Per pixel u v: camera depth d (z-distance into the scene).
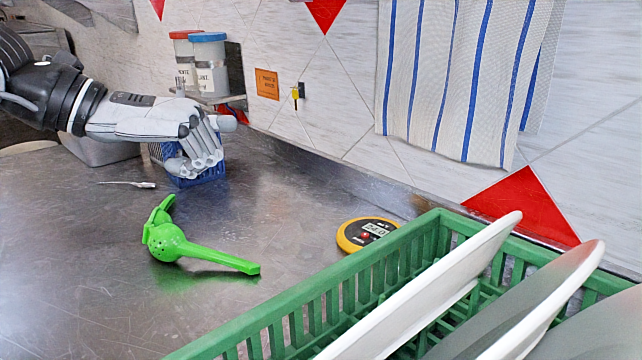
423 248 0.604
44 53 2.449
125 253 0.690
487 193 0.643
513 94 0.491
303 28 0.862
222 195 0.878
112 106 0.410
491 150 0.540
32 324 0.545
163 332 0.525
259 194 0.877
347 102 0.825
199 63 1.057
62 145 1.214
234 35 1.079
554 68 0.518
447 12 0.530
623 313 0.303
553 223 0.577
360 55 0.762
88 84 0.406
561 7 0.452
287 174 0.969
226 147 1.153
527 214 0.603
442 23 0.538
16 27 2.660
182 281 0.618
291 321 0.450
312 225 0.754
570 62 0.503
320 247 0.688
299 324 0.451
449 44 0.542
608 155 0.501
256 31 0.996
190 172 0.449
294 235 0.725
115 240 0.728
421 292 0.237
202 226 0.763
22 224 0.791
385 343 0.257
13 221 0.803
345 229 0.706
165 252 0.632
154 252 0.635
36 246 0.718
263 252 0.680
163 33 1.432
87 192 0.913
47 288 0.613
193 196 0.878
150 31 1.519
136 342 0.511
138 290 0.602
